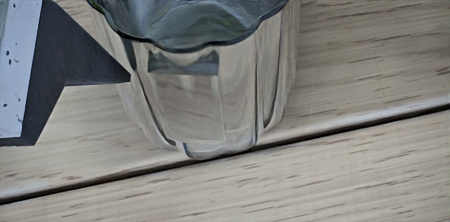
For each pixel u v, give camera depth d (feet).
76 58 0.937
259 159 1.290
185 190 1.282
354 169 1.282
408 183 1.275
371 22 1.340
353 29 1.338
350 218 1.264
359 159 1.286
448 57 1.322
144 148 1.299
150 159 1.296
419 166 1.281
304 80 1.319
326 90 1.314
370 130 1.298
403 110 1.308
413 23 1.337
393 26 1.337
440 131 1.293
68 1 1.363
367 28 1.337
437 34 1.332
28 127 0.858
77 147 1.303
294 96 1.313
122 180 1.291
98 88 1.325
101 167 1.294
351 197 1.272
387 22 1.339
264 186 1.280
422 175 1.277
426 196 1.269
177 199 1.278
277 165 1.287
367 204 1.269
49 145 1.305
